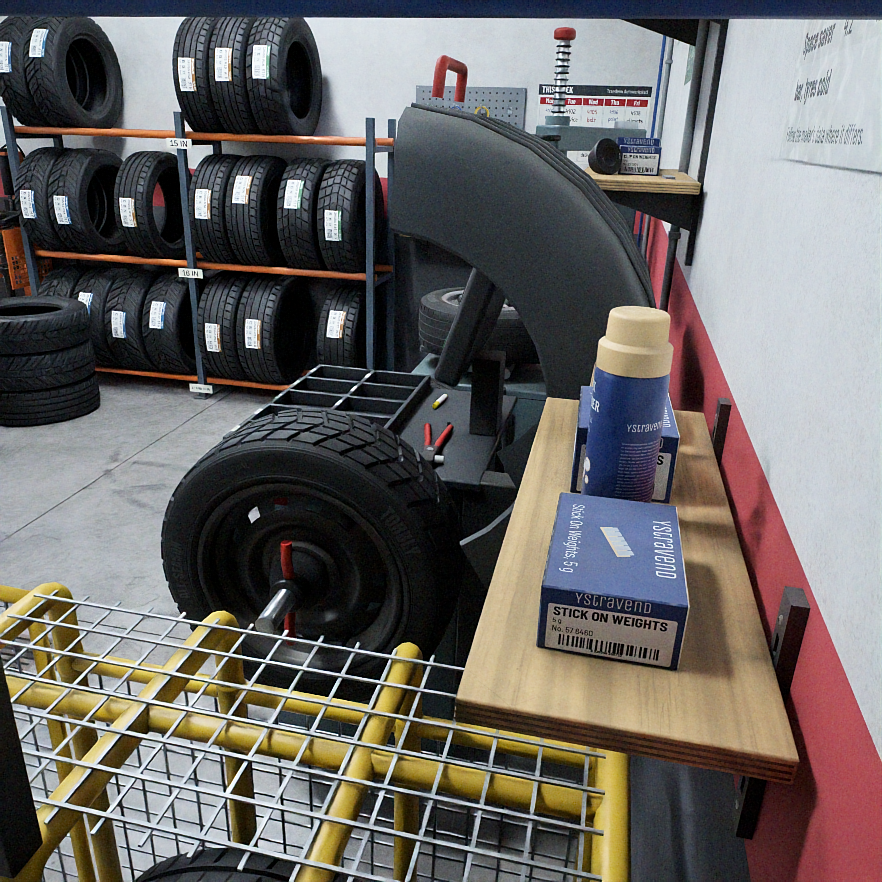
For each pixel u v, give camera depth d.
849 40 0.560
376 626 1.578
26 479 3.568
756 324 0.794
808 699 0.488
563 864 1.776
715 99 1.402
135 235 4.334
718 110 1.353
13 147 4.389
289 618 1.513
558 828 1.868
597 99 4.129
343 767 0.801
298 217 4.065
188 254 4.377
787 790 0.509
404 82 4.319
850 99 0.540
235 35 3.854
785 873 0.494
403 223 1.077
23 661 2.379
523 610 0.578
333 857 0.715
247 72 3.847
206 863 1.067
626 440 0.647
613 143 1.550
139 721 0.866
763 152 0.867
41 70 4.087
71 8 0.131
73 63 4.529
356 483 1.420
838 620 0.449
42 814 0.740
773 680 0.512
